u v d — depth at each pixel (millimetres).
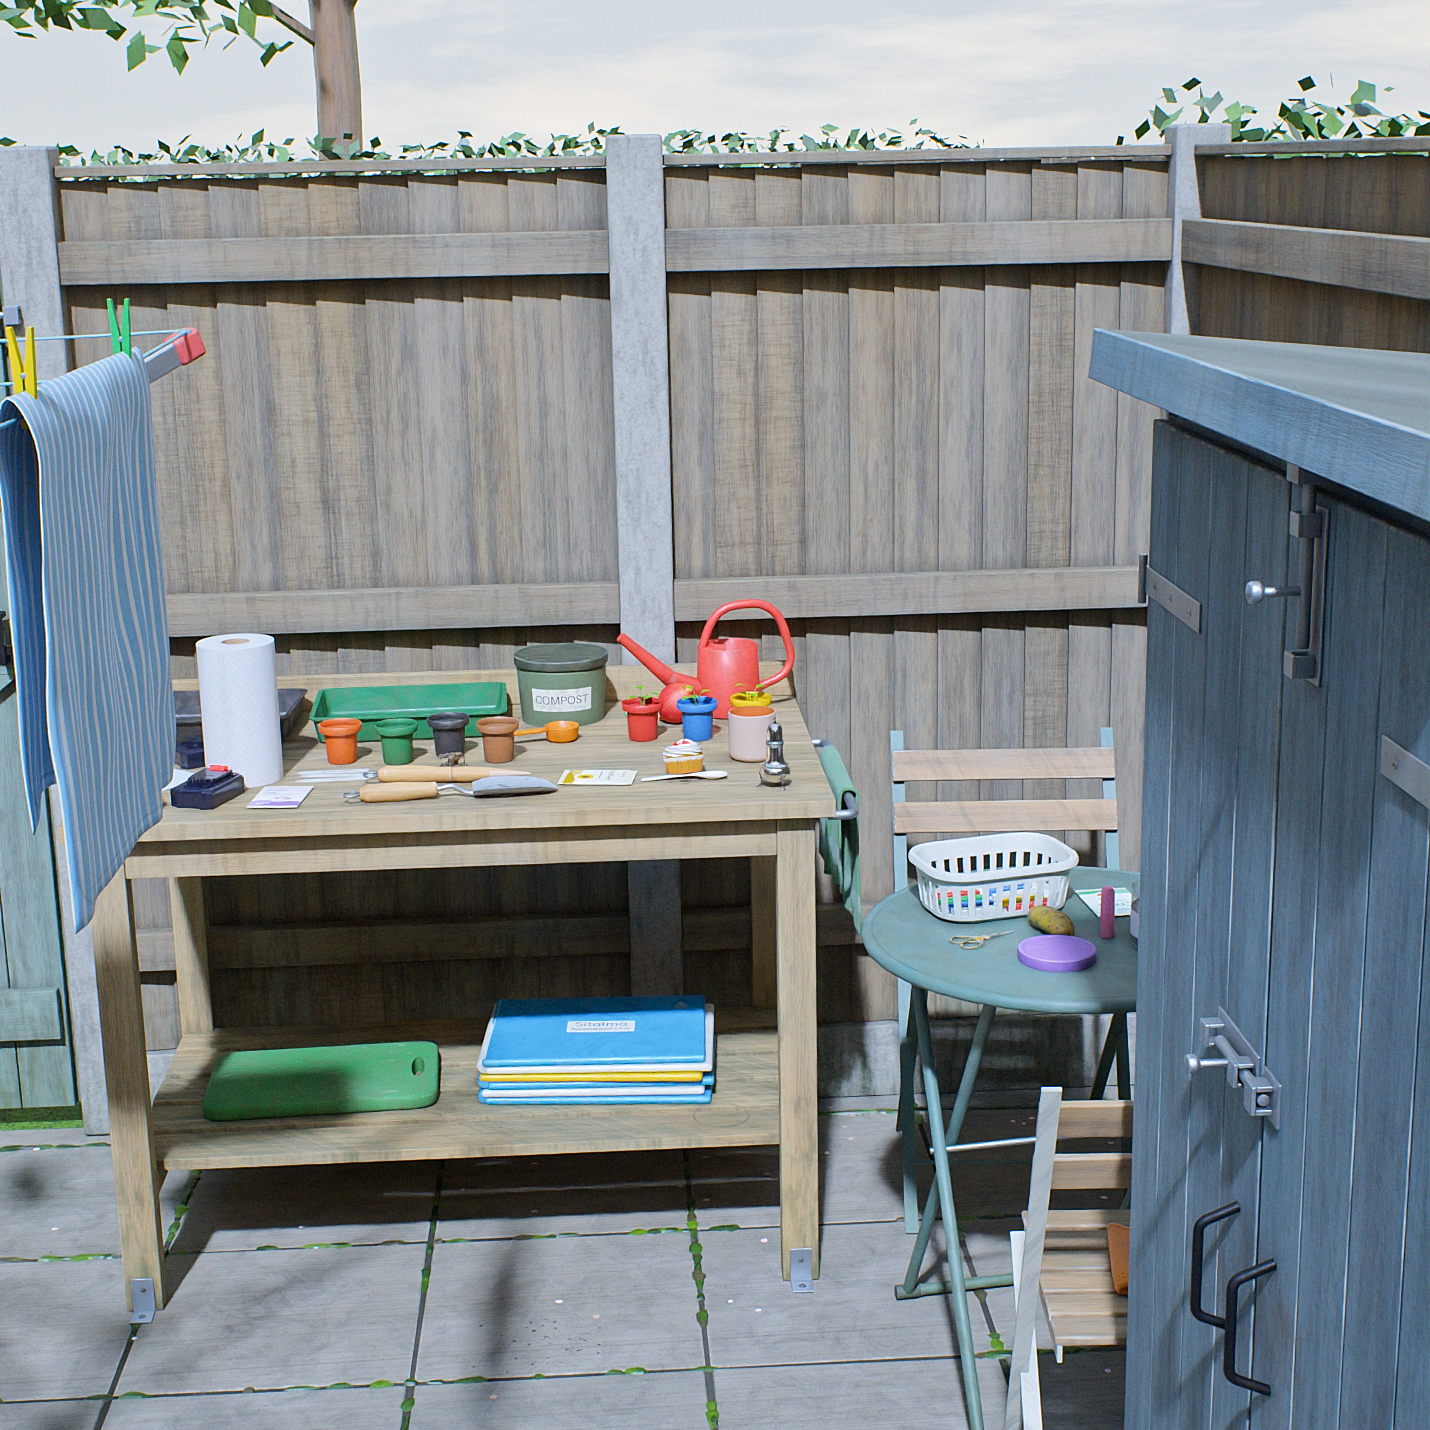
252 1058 3951
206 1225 3908
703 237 3943
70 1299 3662
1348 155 6722
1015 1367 2801
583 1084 3789
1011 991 2995
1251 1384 1881
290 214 3934
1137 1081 2328
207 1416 3309
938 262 3978
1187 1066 1913
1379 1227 1601
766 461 4086
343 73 14673
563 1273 3715
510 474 4071
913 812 3960
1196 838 2063
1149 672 2219
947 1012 4374
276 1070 3896
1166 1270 2231
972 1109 4158
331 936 4218
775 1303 3603
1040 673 4218
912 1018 3833
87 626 1726
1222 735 1965
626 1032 3887
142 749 1913
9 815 4146
